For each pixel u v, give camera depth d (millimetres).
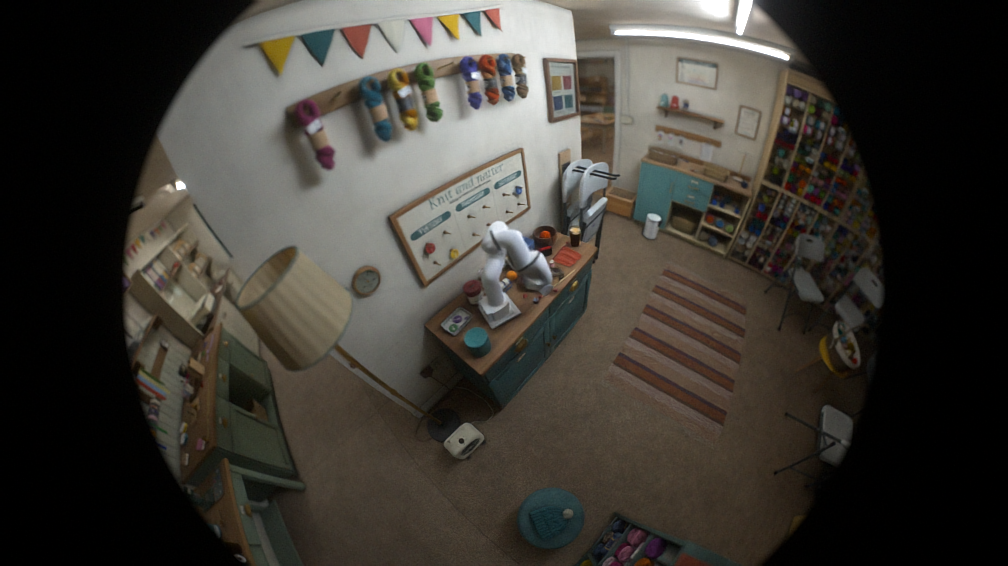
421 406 1643
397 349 1271
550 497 1007
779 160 1225
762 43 590
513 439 1508
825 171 885
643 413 1450
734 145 1706
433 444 1538
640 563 449
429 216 1067
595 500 1124
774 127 1132
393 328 1196
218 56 203
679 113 1945
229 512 490
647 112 2204
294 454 1456
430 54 691
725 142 1766
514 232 908
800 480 639
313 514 1095
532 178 1508
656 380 1586
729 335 1651
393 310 1153
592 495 1152
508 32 840
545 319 1413
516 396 1729
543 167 1539
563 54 1153
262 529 792
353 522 1097
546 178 1616
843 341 763
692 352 1655
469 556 960
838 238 1019
